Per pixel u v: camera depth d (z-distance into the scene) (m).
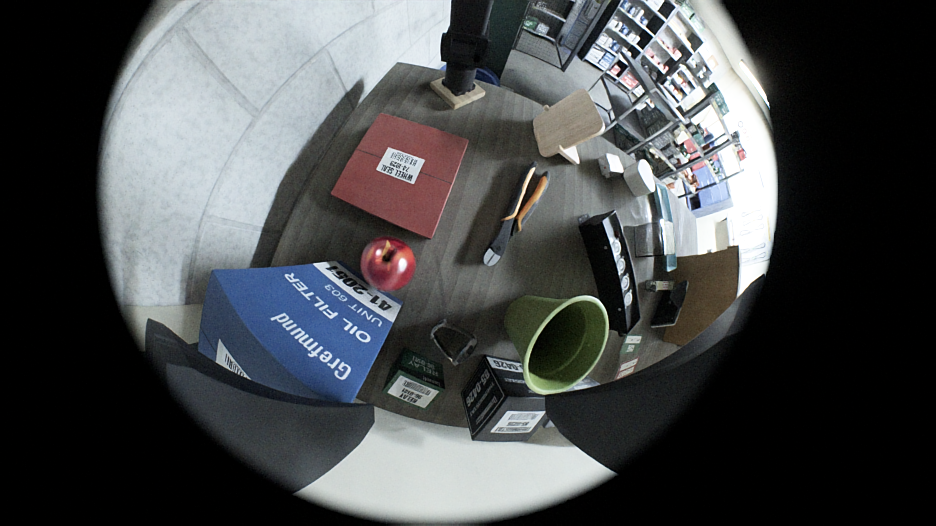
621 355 0.154
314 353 0.059
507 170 0.287
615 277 0.176
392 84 0.352
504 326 0.202
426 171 0.237
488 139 0.307
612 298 0.178
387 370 0.173
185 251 0.096
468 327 0.202
